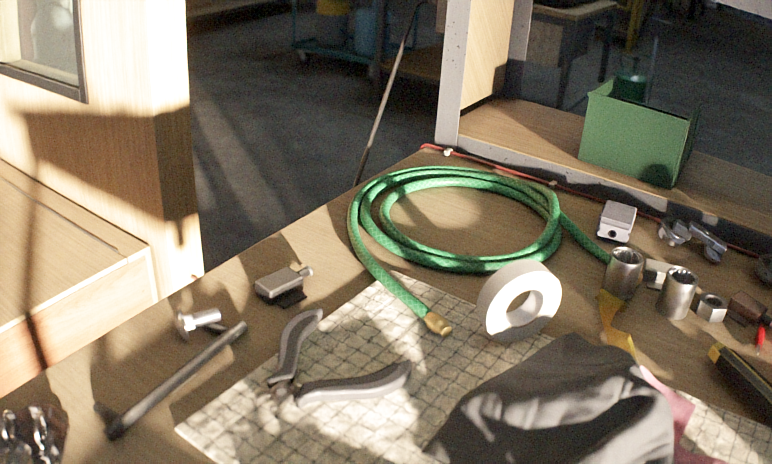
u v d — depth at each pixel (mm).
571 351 518
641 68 5200
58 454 399
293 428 445
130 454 413
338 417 458
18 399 442
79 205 1716
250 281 610
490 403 457
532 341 547
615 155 838
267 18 5874
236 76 4158
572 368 486
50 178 1771
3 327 1219
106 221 1652
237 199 2635
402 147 3218
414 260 651
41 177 1810
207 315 527
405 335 547
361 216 717
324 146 3173
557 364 495
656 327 578
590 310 598
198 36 5163
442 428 450
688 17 8449
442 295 600
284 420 451
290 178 2835
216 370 499
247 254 651
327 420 455
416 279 630
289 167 2935
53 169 1737
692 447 437
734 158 3486
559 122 1006
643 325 580
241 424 445
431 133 3414
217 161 2955
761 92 5098
